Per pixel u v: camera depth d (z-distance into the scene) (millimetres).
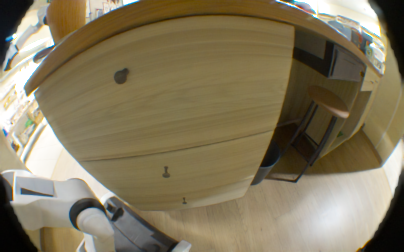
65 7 63
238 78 217
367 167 496
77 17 103
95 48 136
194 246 536
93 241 217
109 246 281
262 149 371
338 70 203
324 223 419
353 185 489
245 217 645
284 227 527
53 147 1197
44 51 103
